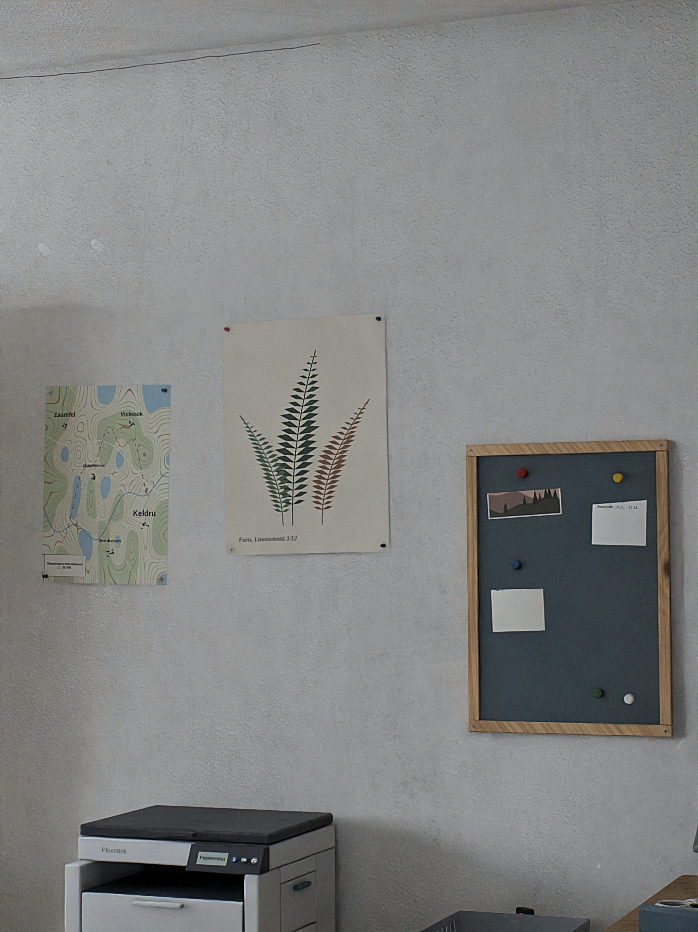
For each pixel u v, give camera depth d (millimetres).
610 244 3782
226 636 4049
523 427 3831
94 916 3655
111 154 4198
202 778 4056
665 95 3755
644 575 3719
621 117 3785
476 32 3903
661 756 3703
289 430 4012
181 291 4122
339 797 3941
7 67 4266
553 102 3837
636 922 3163
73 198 4228
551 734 3784
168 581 4104
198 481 4088
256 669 4021
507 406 3845
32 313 4254
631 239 3767
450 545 3877
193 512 4089
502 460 3833
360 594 3943
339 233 3994
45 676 4204
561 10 3839
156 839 3684
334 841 3874
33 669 4215
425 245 3923
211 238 4101
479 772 3835
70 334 4217
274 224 4049
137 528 4133
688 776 3682
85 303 4206
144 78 4177
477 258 3882
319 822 3810
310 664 3977
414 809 3881
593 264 3793
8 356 4272
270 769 4000
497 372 3856
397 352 3936
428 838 3868
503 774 3816
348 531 3956
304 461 3997
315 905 3776
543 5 3816
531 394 3828
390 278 3948
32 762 4206
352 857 3925
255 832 3604
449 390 3891
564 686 3767
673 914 2551
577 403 3793
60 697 4188
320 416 3988
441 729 3867
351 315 3975
